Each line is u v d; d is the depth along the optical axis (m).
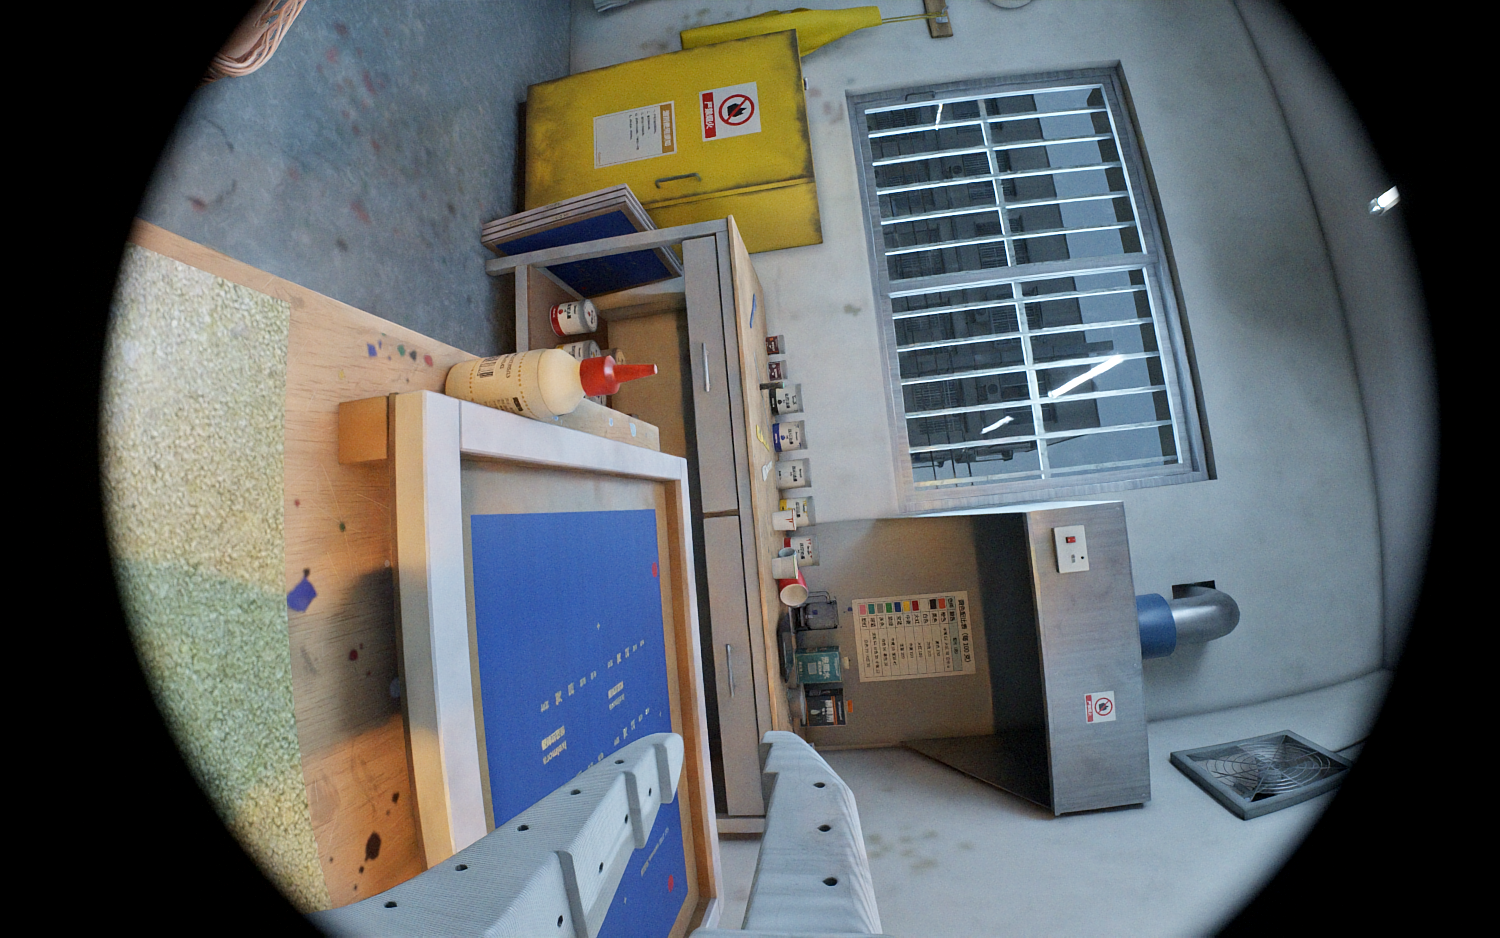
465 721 0.295
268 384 0.259
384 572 0.325
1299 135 2.052
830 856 0.066
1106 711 1.448
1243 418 2.026
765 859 0.066
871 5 2.434
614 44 2.592
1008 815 1.498
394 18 1.407
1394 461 1.796
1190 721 1.879
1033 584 1.514
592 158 1.963
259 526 0.247
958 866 1.300
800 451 2.246
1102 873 1.170
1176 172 2.165
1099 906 1.059
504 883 0.062
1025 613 2.052
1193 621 1.732
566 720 0.445
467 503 0.359
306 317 0.287
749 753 1.535
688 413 2.327
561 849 0.069
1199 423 2.095
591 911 0.071
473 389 0.393
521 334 1.770
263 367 0.257
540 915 0.062
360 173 1.294
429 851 0.268
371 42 1.322
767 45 1.923
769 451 1.976
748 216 2.051
